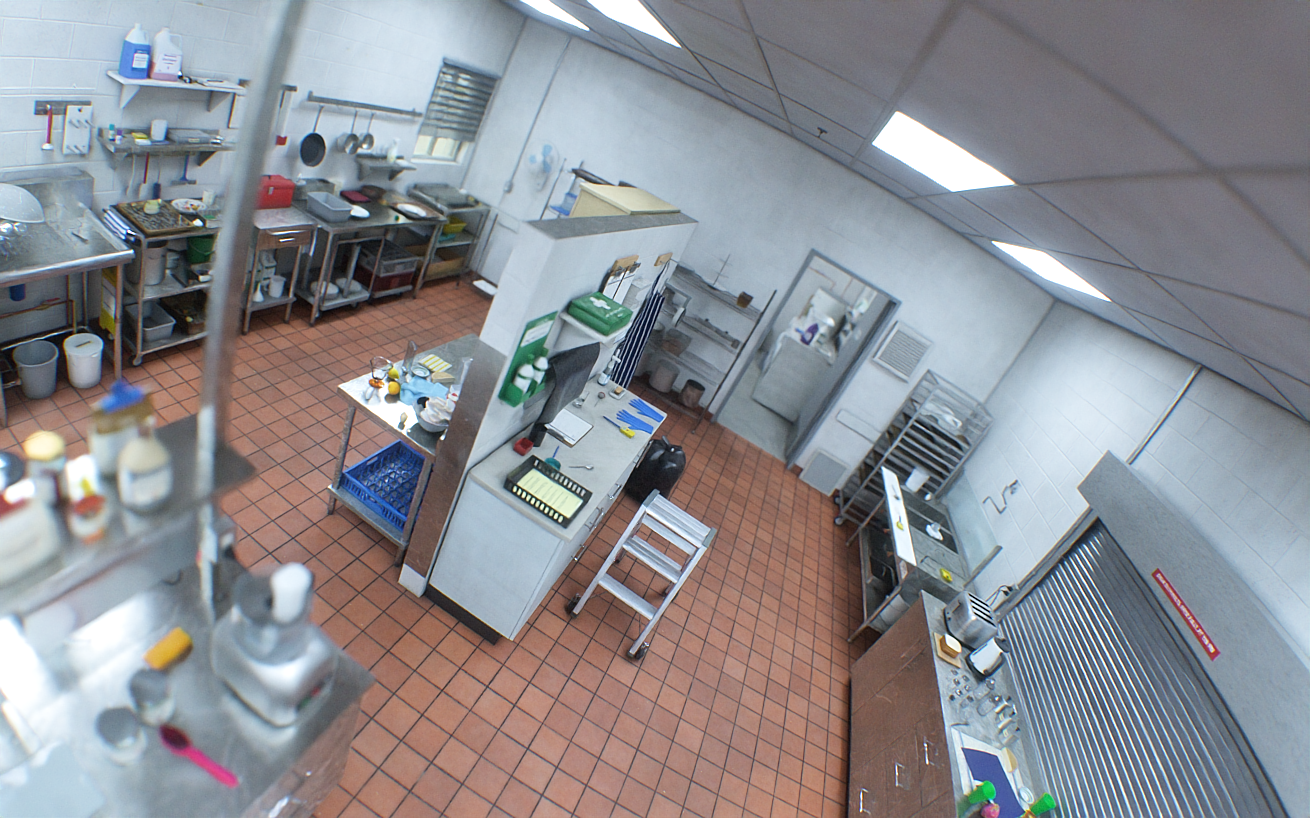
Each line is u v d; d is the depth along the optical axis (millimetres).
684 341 5788
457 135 5731
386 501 2988
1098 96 878
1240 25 426
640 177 5748
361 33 3871
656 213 3641
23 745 824
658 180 5701
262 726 1218
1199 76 582
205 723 1142
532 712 2558
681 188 5655
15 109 1937
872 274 5322
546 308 2308
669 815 2367
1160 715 1761
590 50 5487
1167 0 494
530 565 2531
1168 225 1211
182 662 1230
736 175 5448
